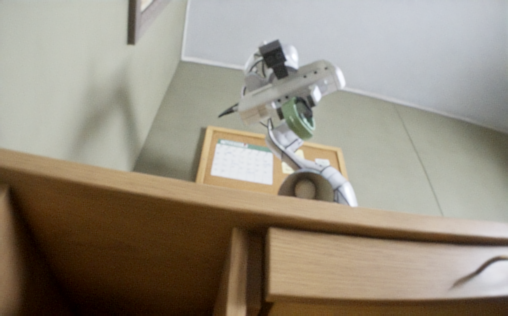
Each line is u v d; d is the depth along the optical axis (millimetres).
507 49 1697
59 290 509
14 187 345
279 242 354
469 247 397
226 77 1751
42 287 442
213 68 1795
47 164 340
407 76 1872
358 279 337
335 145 1511
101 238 401
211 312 533
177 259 424
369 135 1629
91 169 351
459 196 1434
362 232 381
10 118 381
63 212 370
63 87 530
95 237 400
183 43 1727
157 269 444
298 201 381
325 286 324
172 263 431
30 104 429
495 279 363
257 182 1240
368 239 379
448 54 1760
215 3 1625
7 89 361
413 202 1341
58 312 503
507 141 1983
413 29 1680
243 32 1731
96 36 626
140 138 1210
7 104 368
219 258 419
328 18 1669
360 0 1596
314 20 1680
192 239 393
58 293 505
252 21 1690
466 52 1741
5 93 358
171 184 361
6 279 336
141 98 1120
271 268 329
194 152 1299
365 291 327
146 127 1280
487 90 1897
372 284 335
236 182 1219
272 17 1675
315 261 344
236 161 1296
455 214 1338
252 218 365
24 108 414
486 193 1498
